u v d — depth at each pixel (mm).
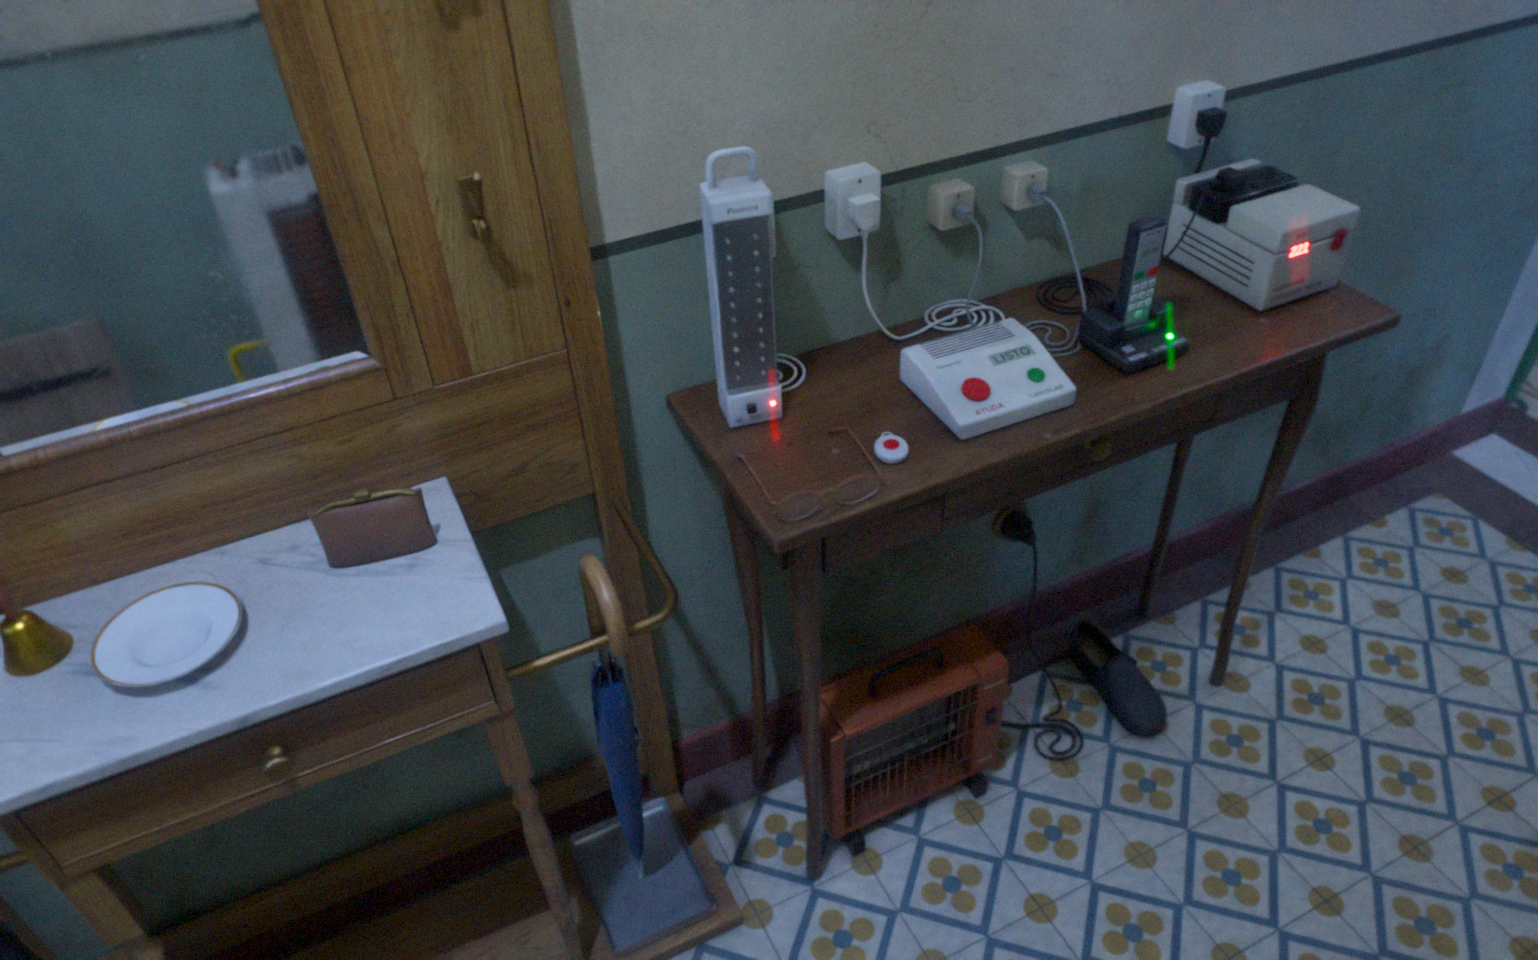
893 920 1696
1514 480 2442
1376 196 1880
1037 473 1424
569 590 1558
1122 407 1352
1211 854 1758
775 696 1915
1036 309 1543
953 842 1797
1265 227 1447
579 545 1519
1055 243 1600
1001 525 1909
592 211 1245
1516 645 2068
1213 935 1653
